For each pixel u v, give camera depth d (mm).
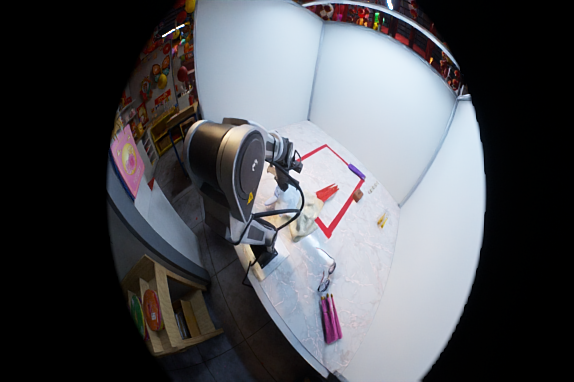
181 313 428
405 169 624
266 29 421
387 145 698
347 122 916
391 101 534
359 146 915
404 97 436
